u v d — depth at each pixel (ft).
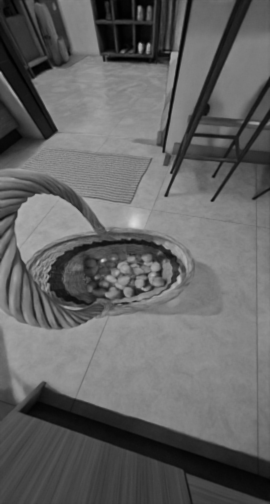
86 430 1.156
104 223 2.198
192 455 1.141
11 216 0.237
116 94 4.321
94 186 2.536
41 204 2.392
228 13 1.401
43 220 2.242
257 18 1.395
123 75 5.029
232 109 2.085
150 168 2.761
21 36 4.430
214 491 0.845
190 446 1.179
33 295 0.245
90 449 0.916
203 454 1.159
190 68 1.792
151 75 4.986
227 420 1.242
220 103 2.049
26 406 1.141
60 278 1.283
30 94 2.659
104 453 0.911
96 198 2.433
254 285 1.748
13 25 4.183
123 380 1.371
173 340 1.509
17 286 0.218
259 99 1.466
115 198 2.383
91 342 1.513
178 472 0.896
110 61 5.757
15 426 0.953
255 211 2.255
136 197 2.429
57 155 2.962
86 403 1.304
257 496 0.977
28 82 2.568
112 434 1.168
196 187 2.512
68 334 1.549
